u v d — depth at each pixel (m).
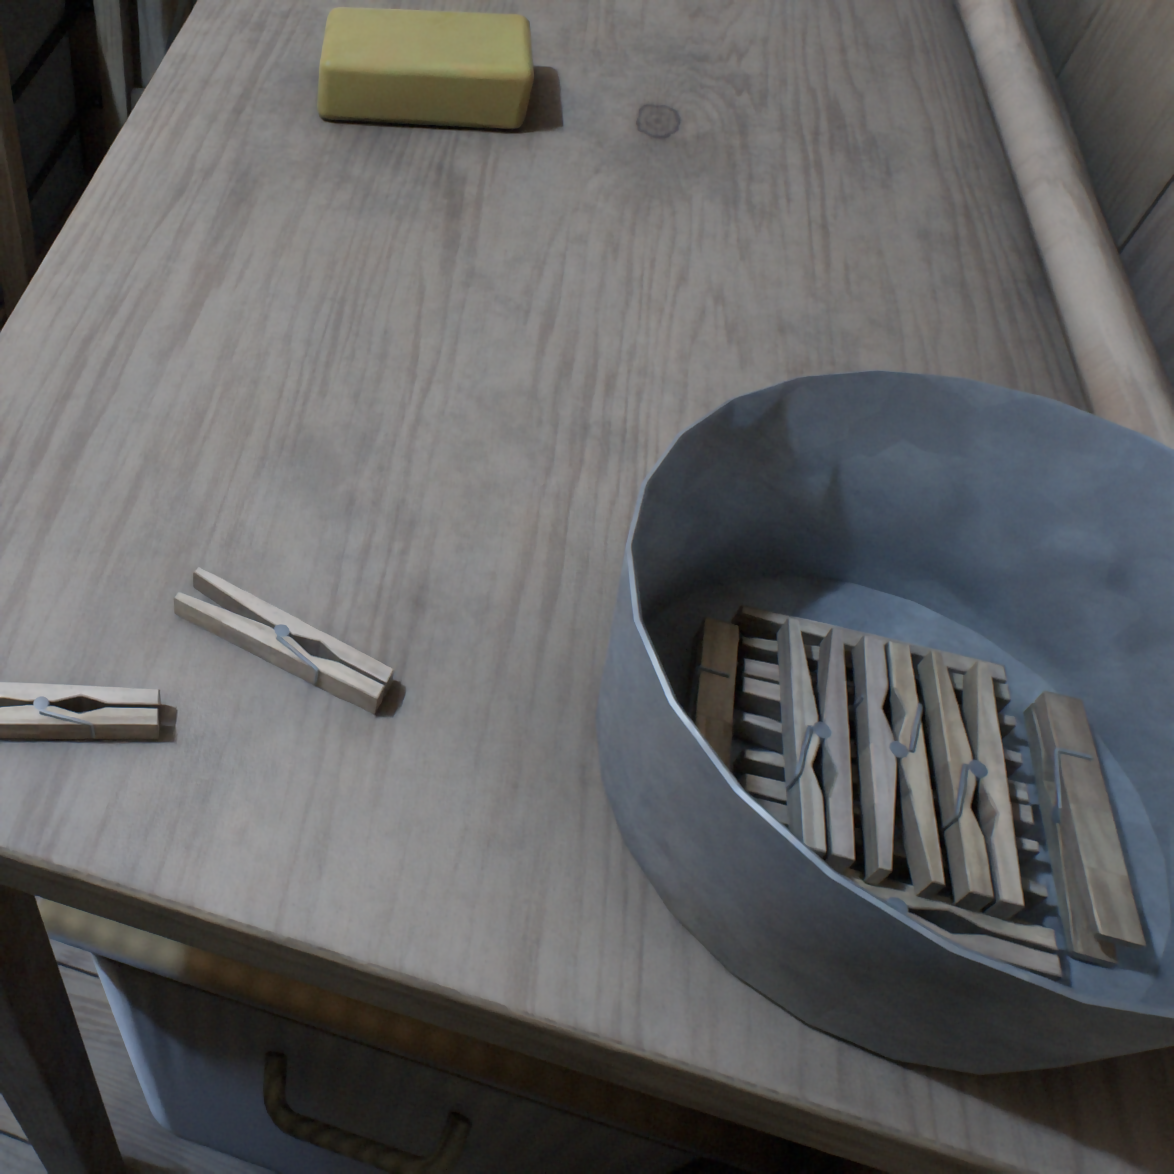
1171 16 0.484
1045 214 0.471
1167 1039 0.228
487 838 0.326
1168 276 0.449
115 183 0.548
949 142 0.535
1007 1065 0.265
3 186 1.368
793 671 0.330
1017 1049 0.251
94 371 0.462
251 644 0.367
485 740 0.346
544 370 0.450
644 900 0.312
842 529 0.361
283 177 0.544
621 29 0.618
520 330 0.465
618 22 0.623
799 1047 0.287
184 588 0.389
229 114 0.583
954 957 0.223
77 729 0.348
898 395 0.327
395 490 0.413
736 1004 0.294
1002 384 0.432
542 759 0.341
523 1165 0.661
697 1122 0.514
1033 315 0.456
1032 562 0.337
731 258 0.488
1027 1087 0.278
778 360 0.447
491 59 0.541
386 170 0.543
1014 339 0.448
